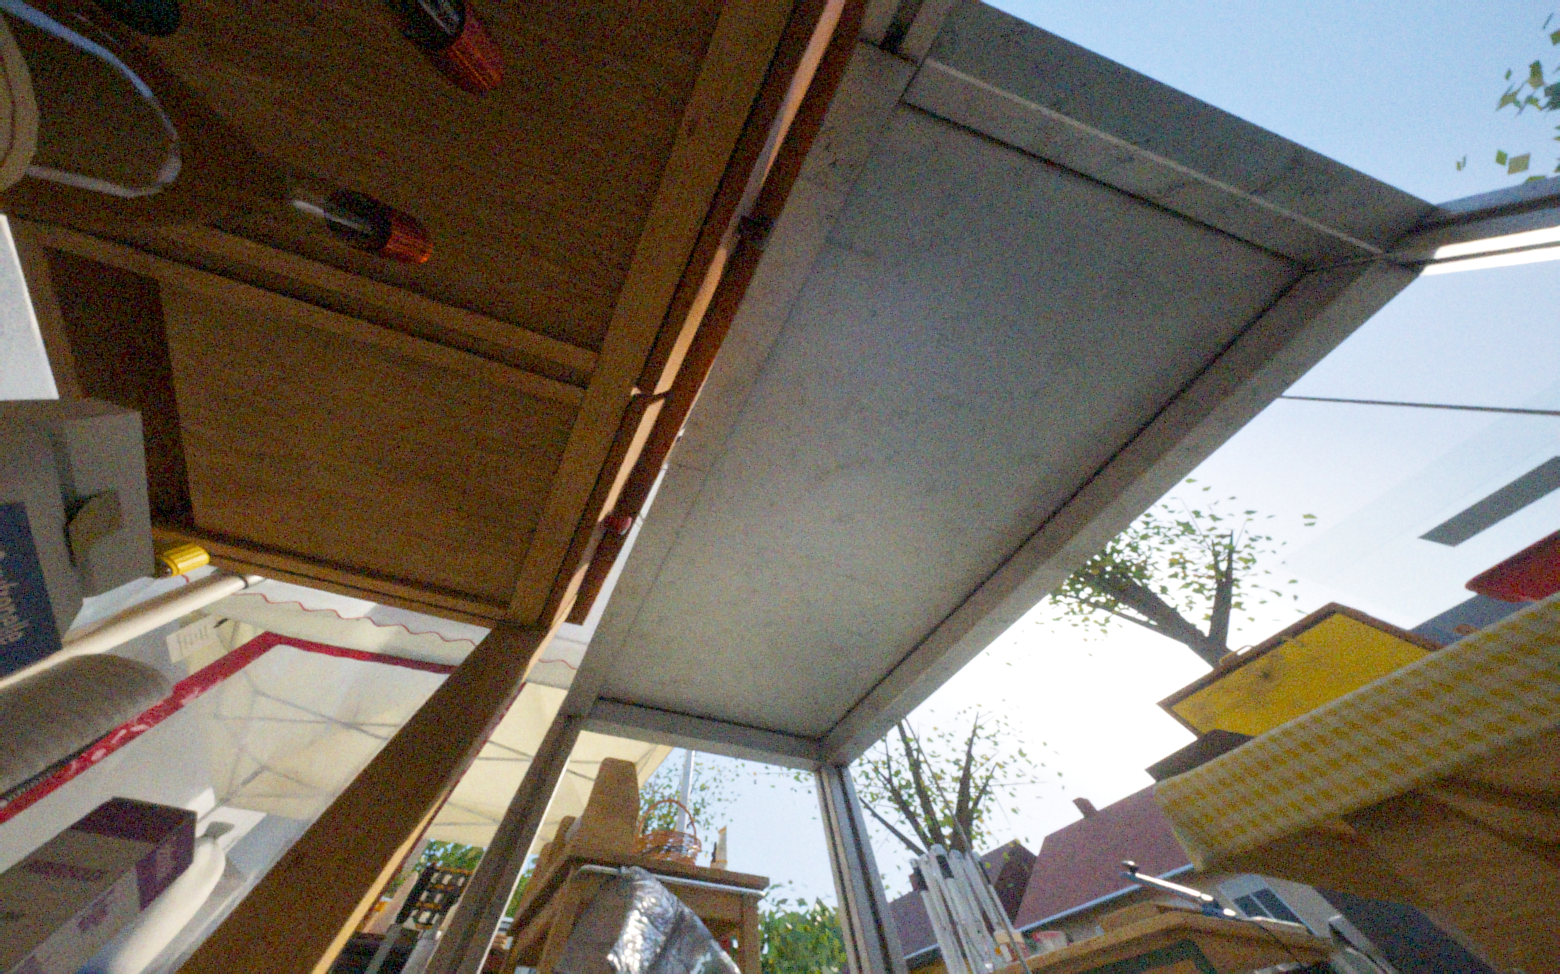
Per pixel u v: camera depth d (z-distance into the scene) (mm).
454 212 324
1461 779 674
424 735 371
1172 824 690
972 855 387
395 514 467
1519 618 524
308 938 246
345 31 276
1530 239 213
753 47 266
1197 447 321
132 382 433
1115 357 323
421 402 402
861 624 472
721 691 537
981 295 304
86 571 147
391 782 330
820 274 299
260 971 230
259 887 258
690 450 330
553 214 324
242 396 402
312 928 250
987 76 220
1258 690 927
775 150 345
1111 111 226
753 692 537
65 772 1438
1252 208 251
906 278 299
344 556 499
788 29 264
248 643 2050
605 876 989
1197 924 1067
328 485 450
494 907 331
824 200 248
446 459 432
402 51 280
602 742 3466
